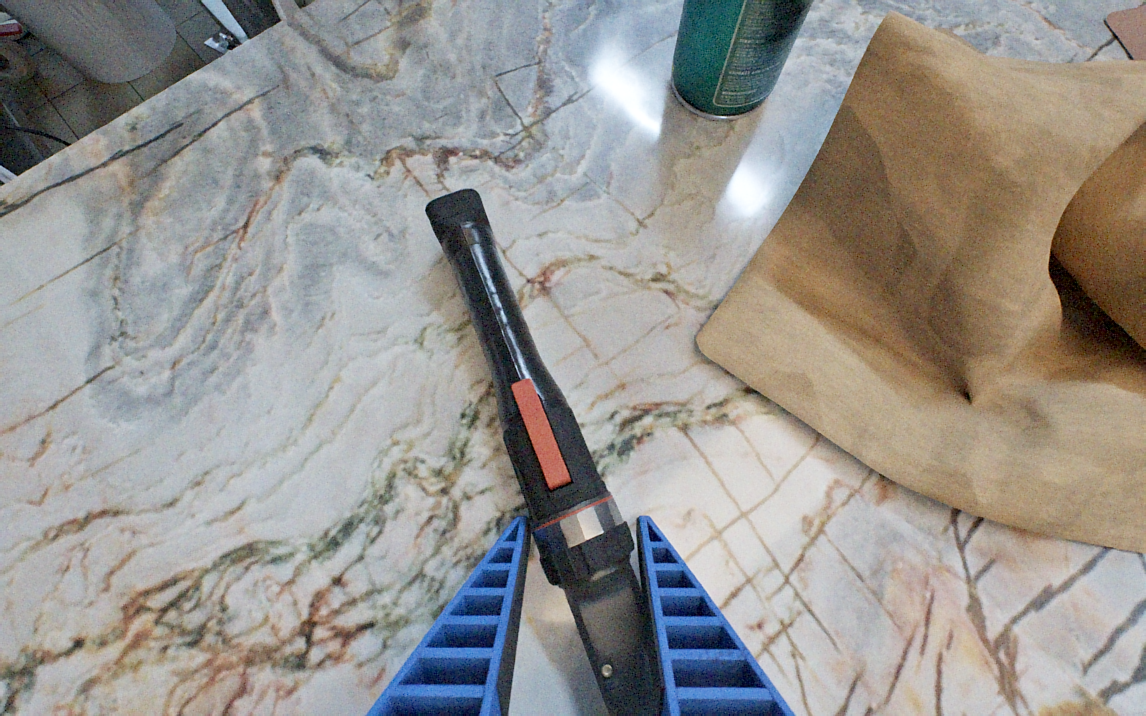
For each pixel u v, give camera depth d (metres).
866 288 0.228
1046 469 0.186
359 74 0.286
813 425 0.211
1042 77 0.172
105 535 0.211
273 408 0.227
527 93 0.280
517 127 0.273
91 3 1.058
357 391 0.229
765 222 0.252
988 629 0.195
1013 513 0.190
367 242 0.252
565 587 0.177
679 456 0.217
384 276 0.246
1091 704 0.186
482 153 0.268
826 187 0.219
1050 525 0.189
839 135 0.205
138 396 0.230
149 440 0.223
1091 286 0.209
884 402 0.209
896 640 0.194
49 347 0.238
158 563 0.208
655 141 0.268
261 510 0.213
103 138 0.276
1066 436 0.192
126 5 1.114
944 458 0.198
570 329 0.236
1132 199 0.189
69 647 0.199
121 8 1.106
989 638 0.194
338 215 0.258
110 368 0.234
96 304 0.245
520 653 0.195
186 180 0.266
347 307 0.242
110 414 0.227
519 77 0.284
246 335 0.238
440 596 0.202
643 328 0.236
